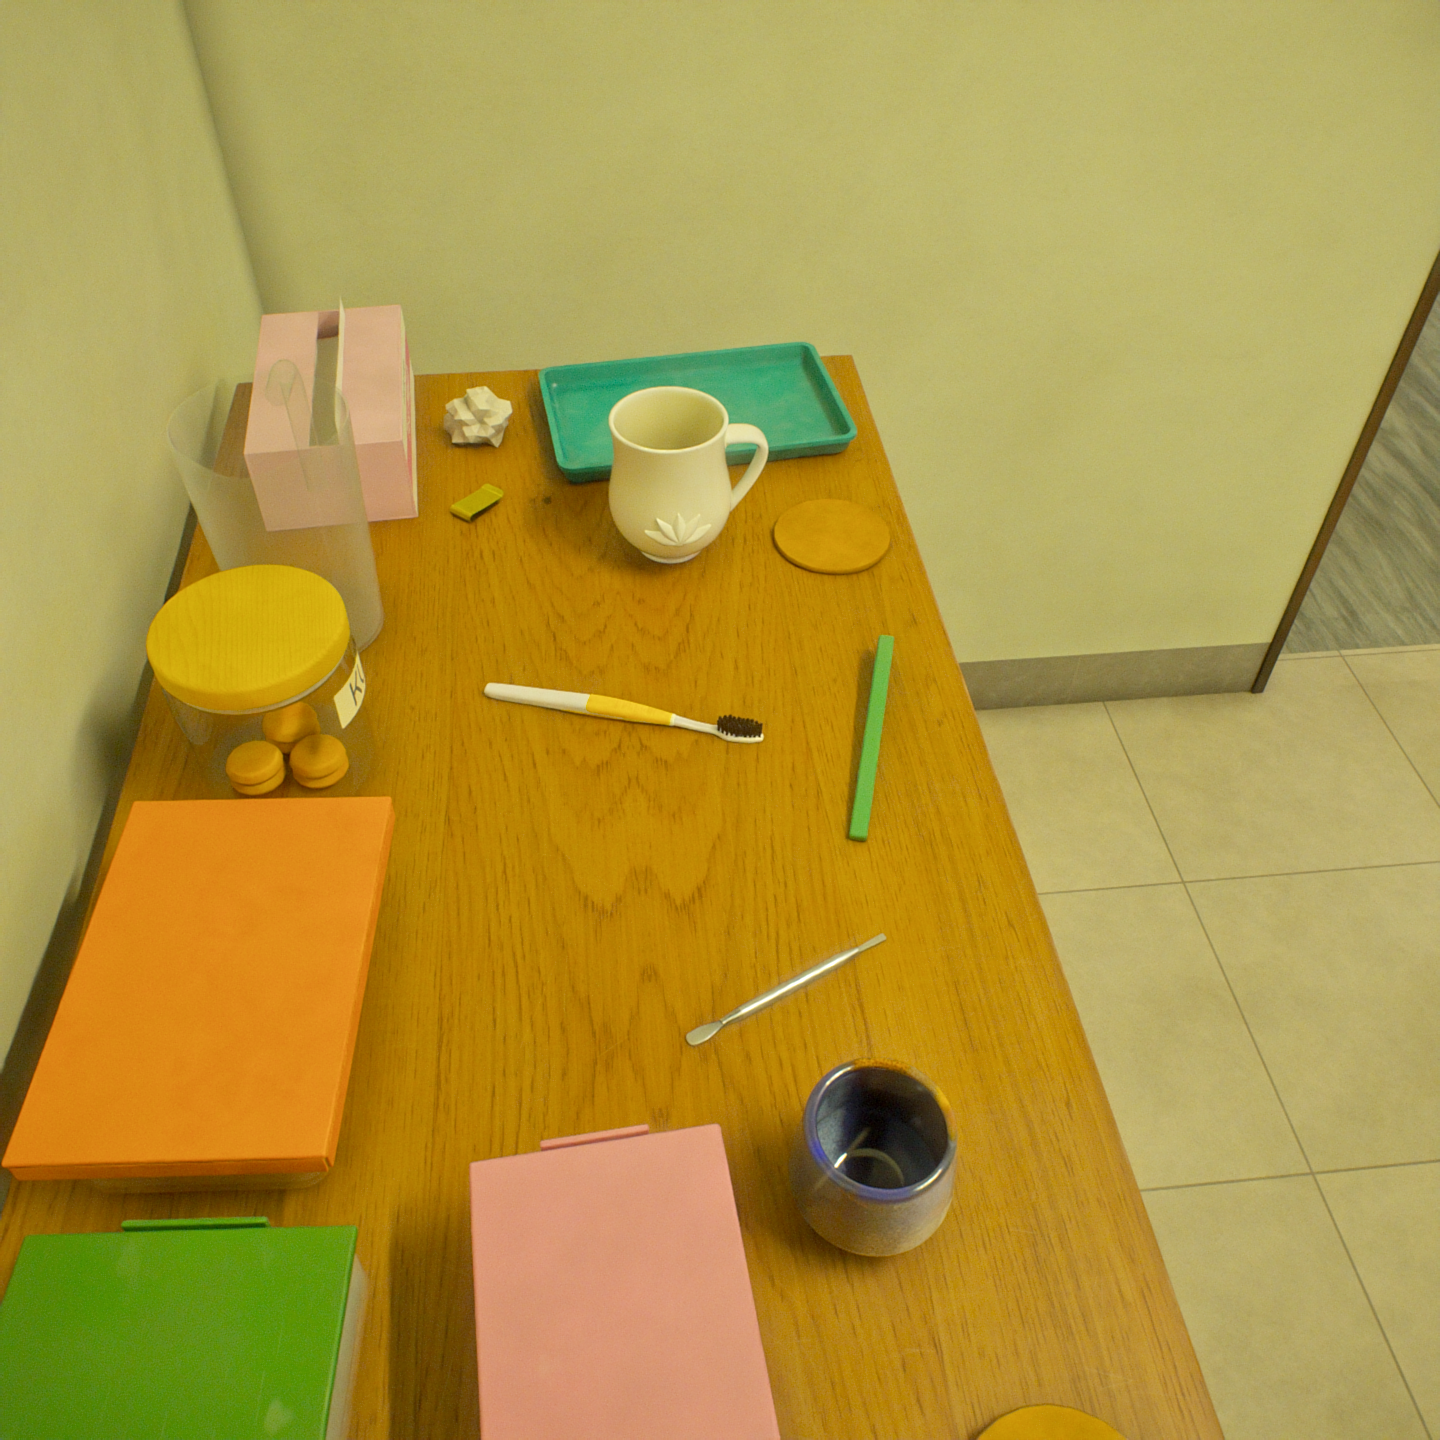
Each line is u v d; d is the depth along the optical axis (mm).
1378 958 1612
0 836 699
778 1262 606
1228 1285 1331
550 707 857
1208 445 1606
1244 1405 1252
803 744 838
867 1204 556
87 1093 593
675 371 1141
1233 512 1688
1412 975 1595
